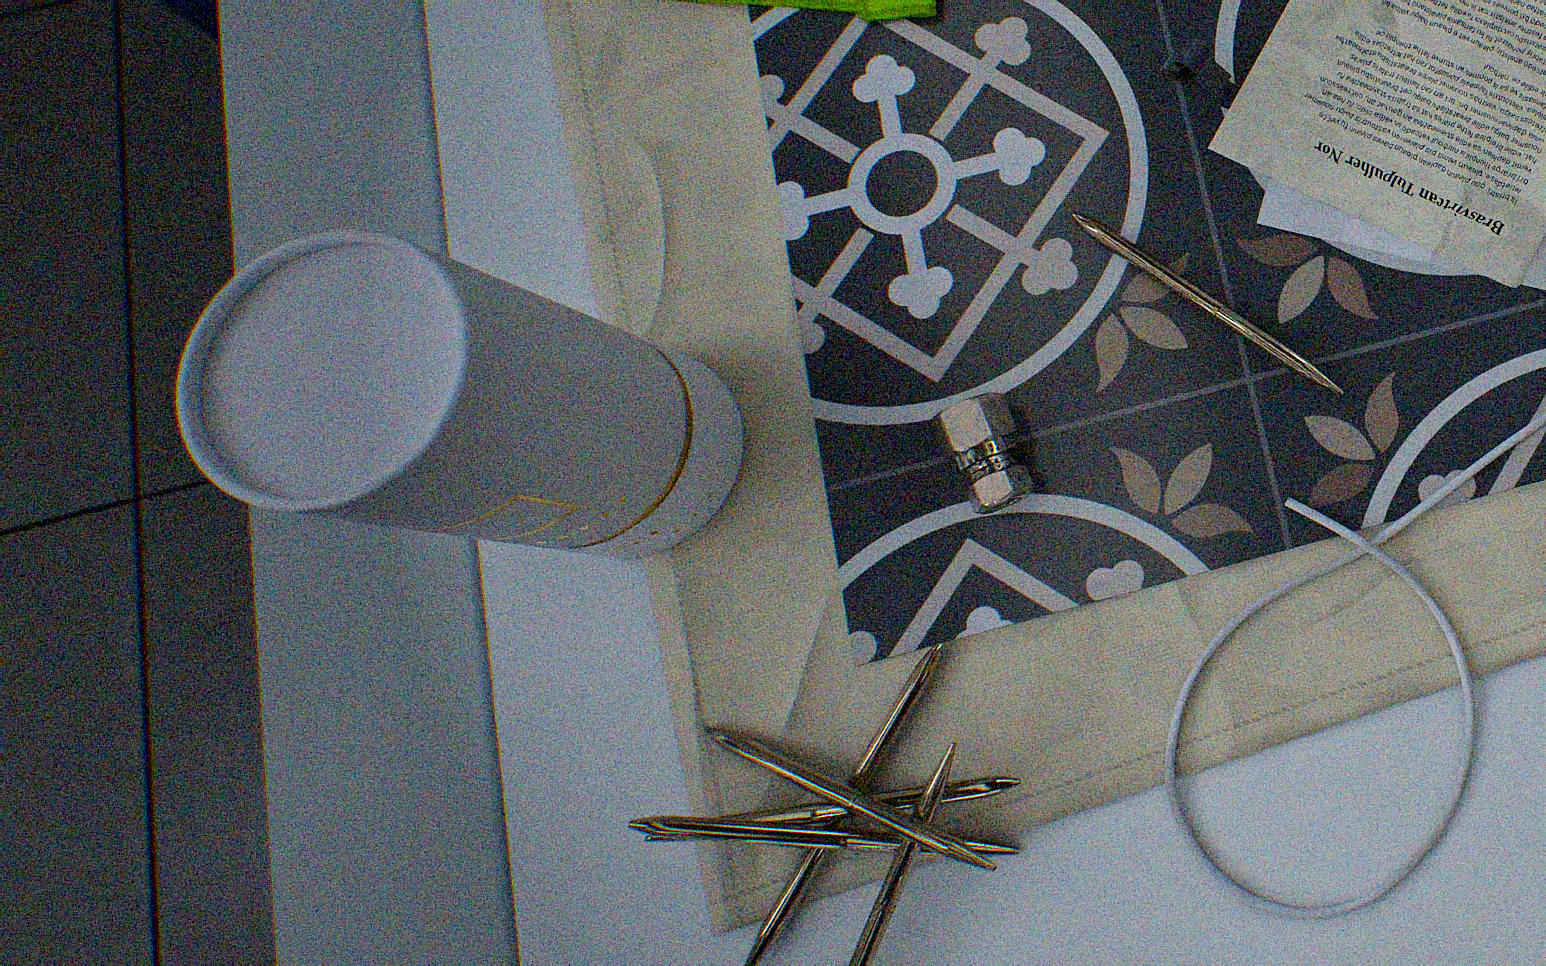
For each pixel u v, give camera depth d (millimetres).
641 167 614
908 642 564
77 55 1594
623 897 544
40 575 1452
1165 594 572
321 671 563
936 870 547
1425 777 557
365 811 550
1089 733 557
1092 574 571
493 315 438
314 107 622
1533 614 570
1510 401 590
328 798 551
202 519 1468
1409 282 602
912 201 610
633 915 542
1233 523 577
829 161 614
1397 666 564
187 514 1469
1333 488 581
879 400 588
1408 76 624
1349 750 559
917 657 565
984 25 630
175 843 1390
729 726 557
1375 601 571
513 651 566
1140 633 568
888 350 593
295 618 568
